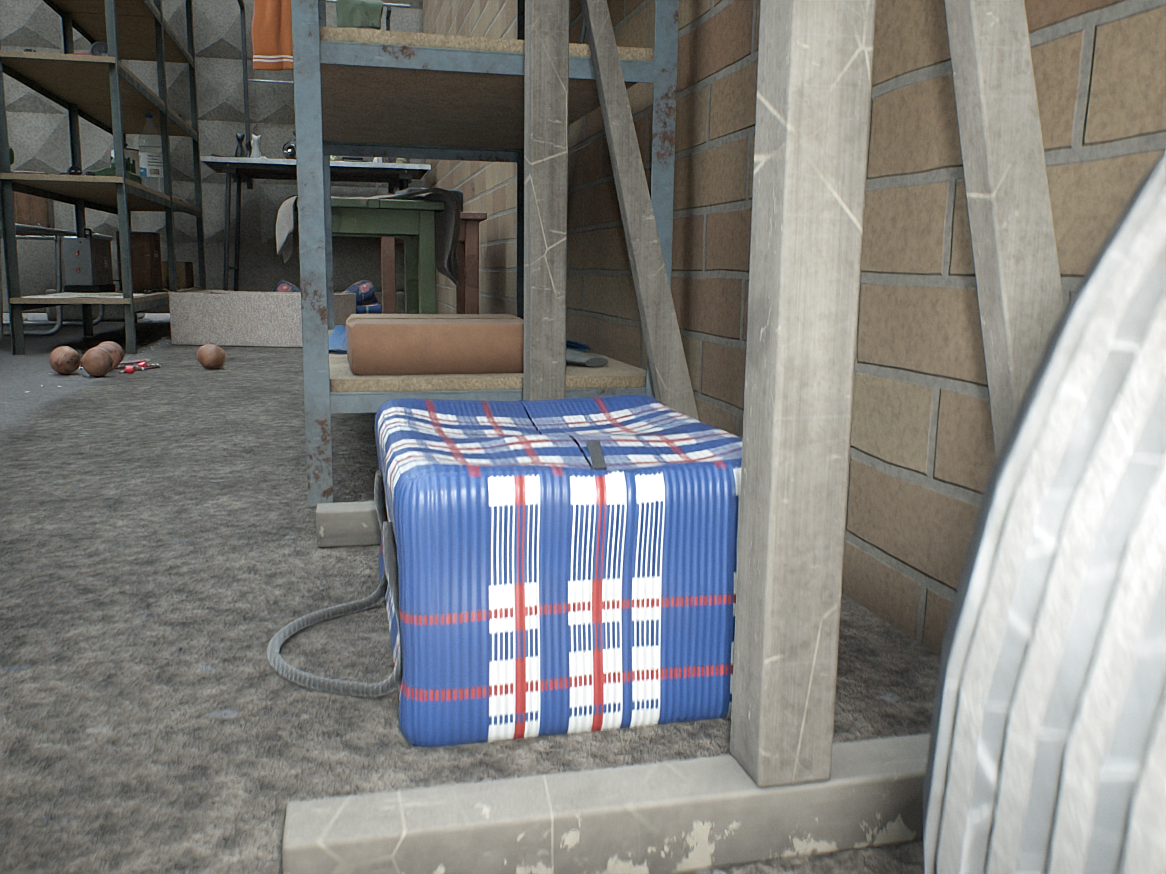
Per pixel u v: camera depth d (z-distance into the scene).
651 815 0.476
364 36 1.148
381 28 5.089
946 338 0.748
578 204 1.888
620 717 0.634
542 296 1.048
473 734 0.611
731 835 0.488
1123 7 0.572
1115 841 0.130
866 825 0.506
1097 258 0.170
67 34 3.830
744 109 1.107
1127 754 0.129
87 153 4.859
